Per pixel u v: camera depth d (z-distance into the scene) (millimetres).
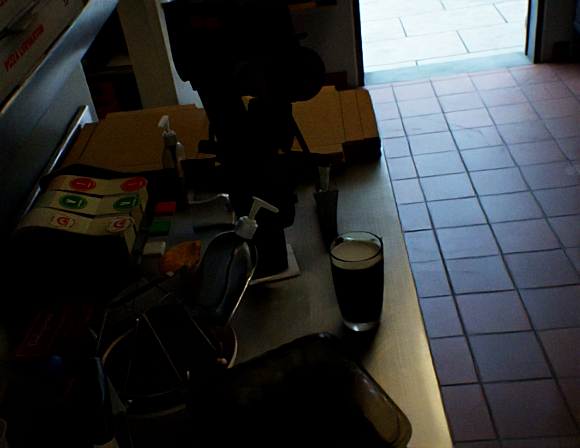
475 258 2673
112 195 1331
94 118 1889
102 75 3530
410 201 3056
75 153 1606
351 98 1662
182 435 951
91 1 775
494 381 2173
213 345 1077
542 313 2390
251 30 893
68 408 1020
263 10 895
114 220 1251
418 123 3651
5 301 1253
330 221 1254
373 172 1457
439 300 2505
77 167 1381
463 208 2959
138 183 1353
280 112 925
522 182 3064
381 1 5371
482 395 2133
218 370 1030
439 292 2539
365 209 1346
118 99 3728
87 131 1698
